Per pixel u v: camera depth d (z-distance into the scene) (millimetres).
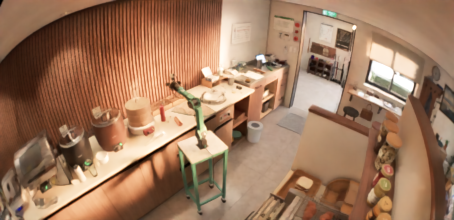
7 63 450
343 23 5057
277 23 3596
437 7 84
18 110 771
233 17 2857
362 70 2911
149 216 1930
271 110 3942
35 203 721
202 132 1703
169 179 2065
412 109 688
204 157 1659
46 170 876
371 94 2817
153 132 1881
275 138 3344
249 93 2744
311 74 6289
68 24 1068
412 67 2097
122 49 1708
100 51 1505
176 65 2407
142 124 1782
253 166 2780
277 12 3500
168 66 2300
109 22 1449
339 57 5320
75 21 1123
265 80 3214
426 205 228
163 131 1908
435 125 1959
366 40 2634
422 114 582
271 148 3124
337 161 1263
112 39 1569
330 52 5776
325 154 1311
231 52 3159
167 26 2042
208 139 1861
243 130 3223
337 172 1291
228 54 3119
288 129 3579
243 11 2981
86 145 1294
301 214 800
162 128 1948
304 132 1363
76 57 1297
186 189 2126
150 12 1793
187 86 2679
